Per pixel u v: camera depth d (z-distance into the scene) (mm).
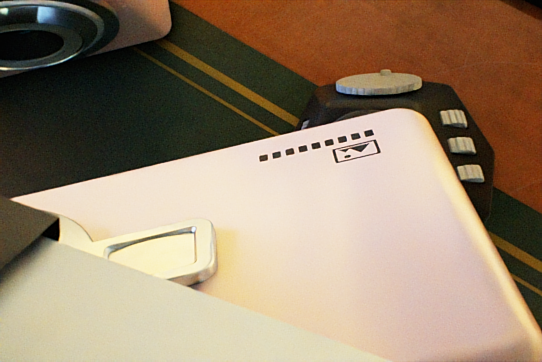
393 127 139
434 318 100
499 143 254
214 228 125
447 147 215
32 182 283
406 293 105
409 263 109
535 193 250
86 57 286
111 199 139
